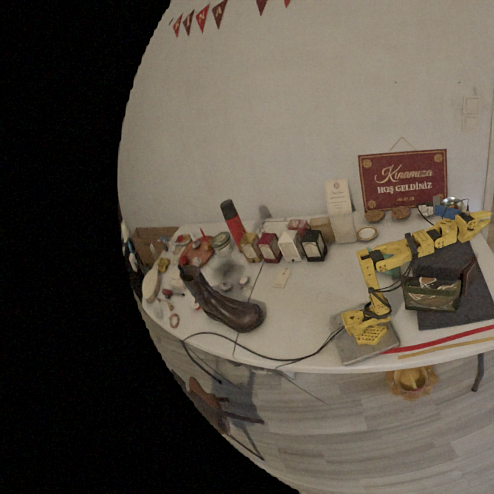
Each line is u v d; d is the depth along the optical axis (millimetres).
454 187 1167
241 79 623
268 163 827
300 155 868
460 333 541
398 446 580
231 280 536
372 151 967
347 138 907
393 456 523
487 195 1230
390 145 979
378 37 758
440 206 557
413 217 1018
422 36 805
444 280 526
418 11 750
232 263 605
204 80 528
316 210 1002
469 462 526
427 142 1023
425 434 660
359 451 507
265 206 901
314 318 518
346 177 981
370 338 471
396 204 1052
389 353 469
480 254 828
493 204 2590
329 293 609
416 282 525
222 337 338
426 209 1022
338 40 714
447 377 962
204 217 777
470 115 1013
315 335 471
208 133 641
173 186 615
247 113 698
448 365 1028
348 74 791
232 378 557
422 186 1064
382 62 811
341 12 662
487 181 1190
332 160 927
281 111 758
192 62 446
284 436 415
